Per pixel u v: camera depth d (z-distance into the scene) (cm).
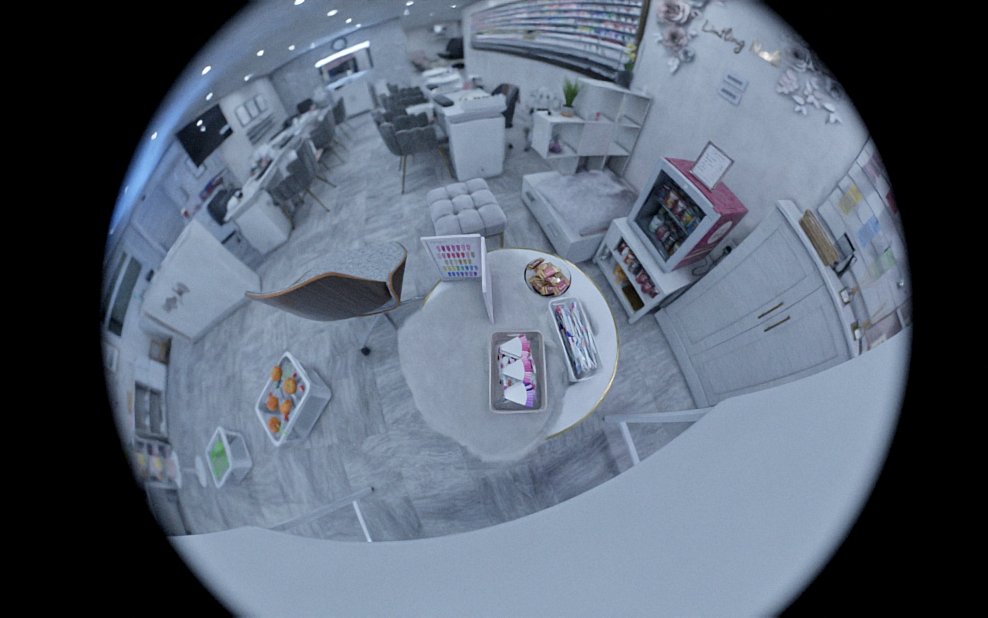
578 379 85.2
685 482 24.9
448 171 221.2
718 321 100.2
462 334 91.4
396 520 97.7
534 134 138.4
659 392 131.7
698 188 75.8
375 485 106.3
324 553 23.3
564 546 23.5
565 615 9.7
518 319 94.5
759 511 8.9
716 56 38.8
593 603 10.3
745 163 69.6
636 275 137.0
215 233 175.8
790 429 15.1
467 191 140.9
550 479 112.4
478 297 98.1
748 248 69.5
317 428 117.3
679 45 51.6
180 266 66.9
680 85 76.5
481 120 153.5
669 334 142.9
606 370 89.3
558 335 84.1
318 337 144.2
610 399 131.1
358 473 108.3
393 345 143.7
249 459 93.9
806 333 45.5
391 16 168.6
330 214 200.4
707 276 100.1
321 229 191.3
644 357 141.7
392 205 199.6
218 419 102.1
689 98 77.8
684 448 36.2
